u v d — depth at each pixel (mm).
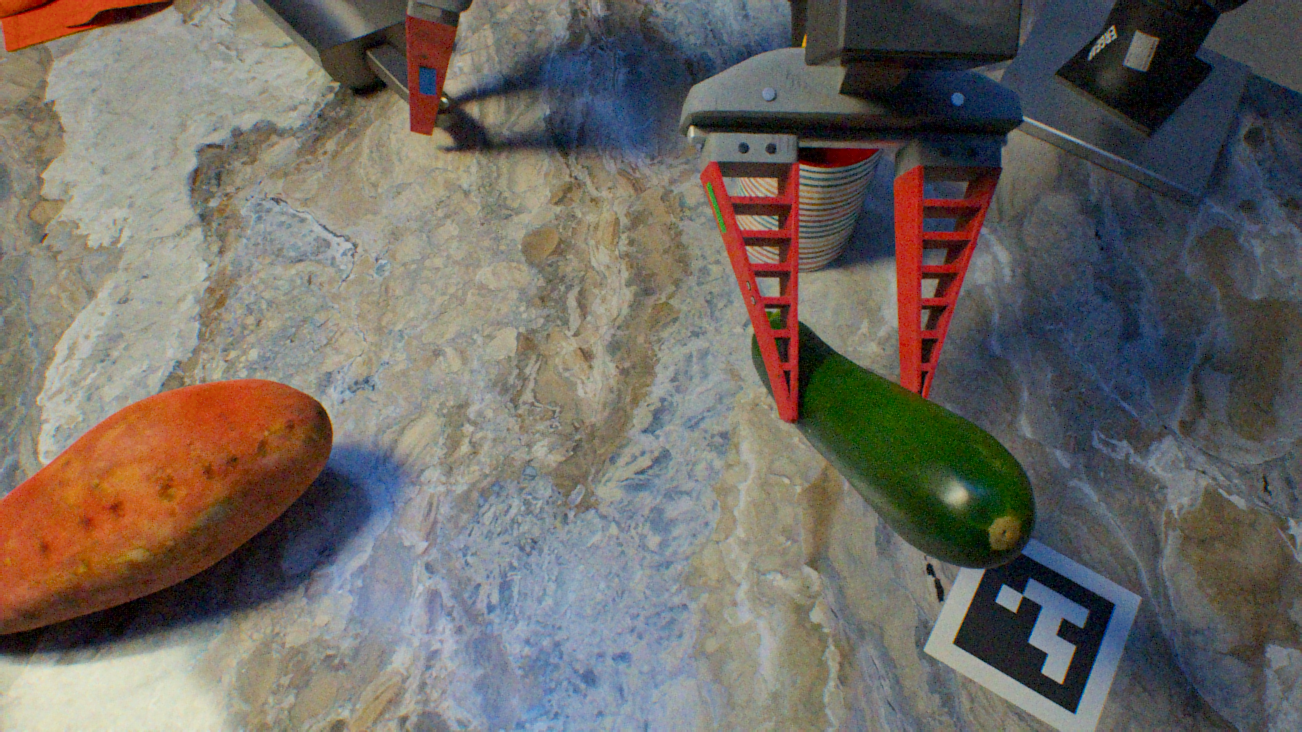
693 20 736
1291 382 577
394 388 552
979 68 718
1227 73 709
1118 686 475
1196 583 506
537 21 729
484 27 723
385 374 557
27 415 534
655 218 629
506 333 575
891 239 626
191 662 465
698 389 559
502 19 728
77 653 465
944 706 467
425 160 648
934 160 416
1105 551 514
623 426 544
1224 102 691
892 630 487
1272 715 469
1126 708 469
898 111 408
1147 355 584
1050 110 679
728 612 488
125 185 626
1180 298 608
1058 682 475
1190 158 659
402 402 547
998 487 325
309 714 455
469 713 458
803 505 522
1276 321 601
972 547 325
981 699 470
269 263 597
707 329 582
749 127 417
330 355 562
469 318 580
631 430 543
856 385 396
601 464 531
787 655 478
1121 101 675
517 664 471
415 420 541
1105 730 463
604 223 625
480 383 556
